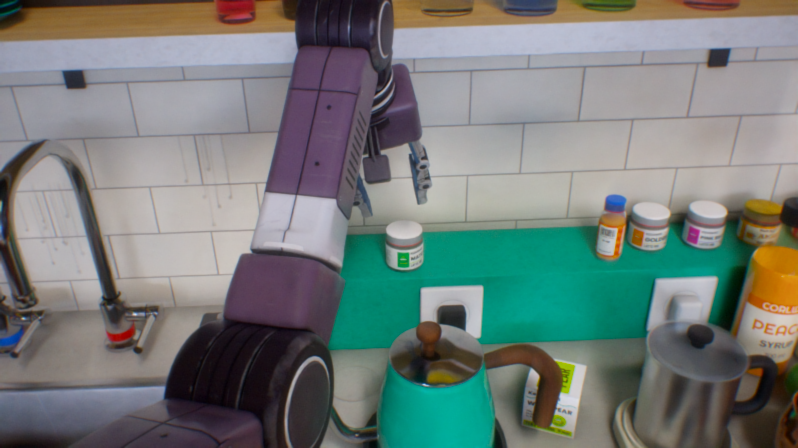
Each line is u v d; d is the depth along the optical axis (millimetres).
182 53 657
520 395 860
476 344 700
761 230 919
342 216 523
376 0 538
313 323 476
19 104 886
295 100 528
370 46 542
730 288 916
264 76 878
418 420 667
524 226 999
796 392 718
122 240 990
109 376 911
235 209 971
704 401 681
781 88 908
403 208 979
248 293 477
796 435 692
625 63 885
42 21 762
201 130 911
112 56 656
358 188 765
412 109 635
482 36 658
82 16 781
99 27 727
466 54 666
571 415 778
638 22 656
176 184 949
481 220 992
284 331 458
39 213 964
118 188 949
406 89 640
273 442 417
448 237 985
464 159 944
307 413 449
